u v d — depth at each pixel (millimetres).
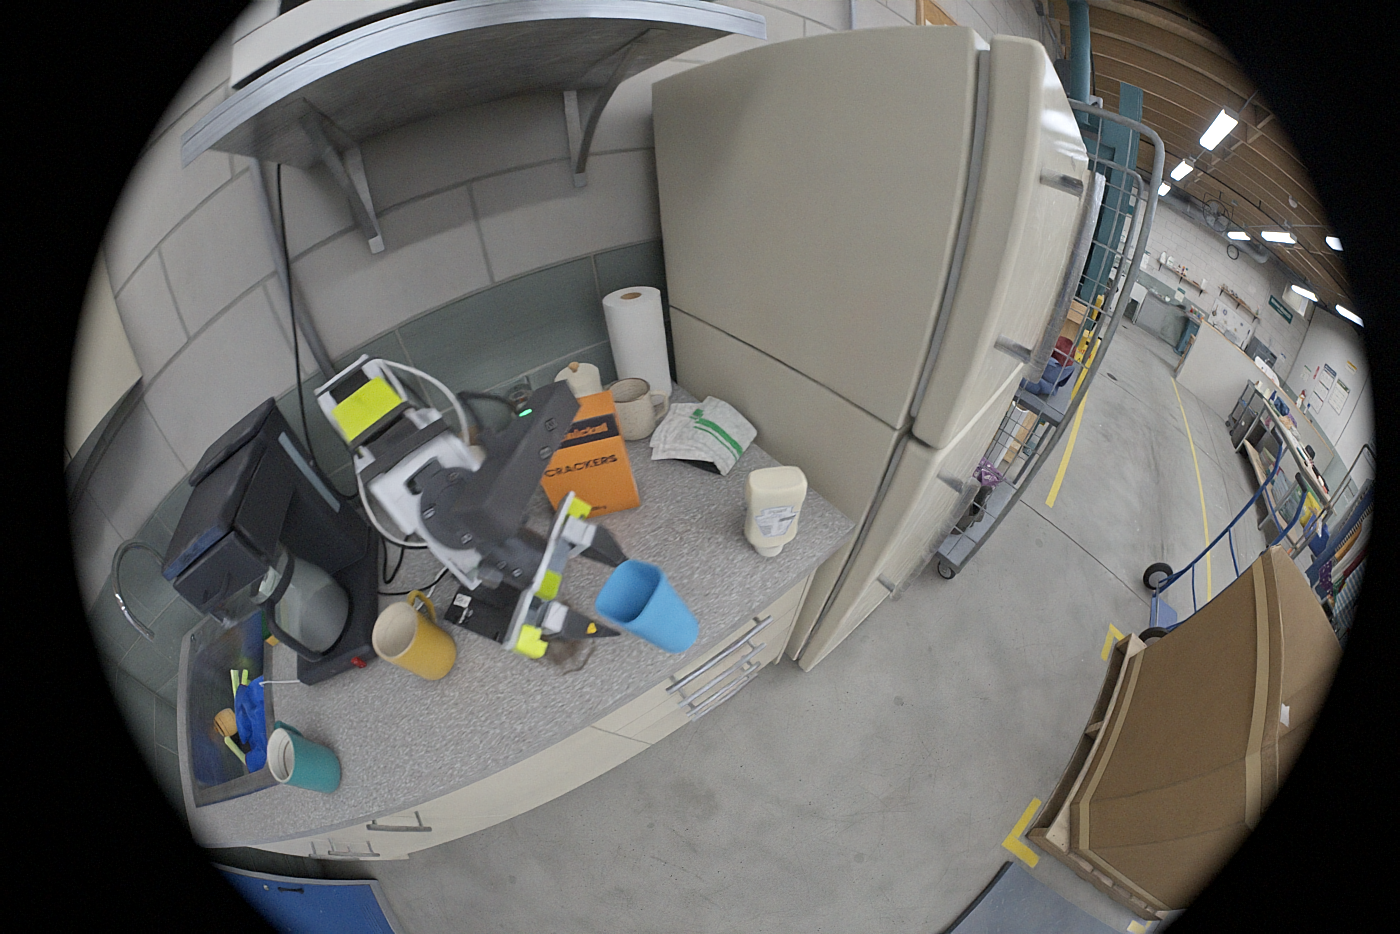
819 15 504
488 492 167
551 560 309
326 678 307
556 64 287
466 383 640
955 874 530
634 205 648
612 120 507
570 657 410
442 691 353
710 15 199
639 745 794
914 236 308
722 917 539
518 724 339
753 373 646
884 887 561
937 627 1236
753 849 724
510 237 542
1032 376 299
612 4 155
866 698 1076
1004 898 369
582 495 537
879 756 917
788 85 299
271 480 261
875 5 517
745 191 448
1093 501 1591
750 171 421
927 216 285
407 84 178
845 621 791
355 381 283
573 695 375
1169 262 3348
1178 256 3138
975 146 213
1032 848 497
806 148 340
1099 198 162
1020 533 1507
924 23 599
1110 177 838
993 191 220
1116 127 615
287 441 315
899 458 479
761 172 409
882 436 473
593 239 643
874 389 450
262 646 366
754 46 518
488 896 482
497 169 451
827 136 311
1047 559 1377
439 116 328
